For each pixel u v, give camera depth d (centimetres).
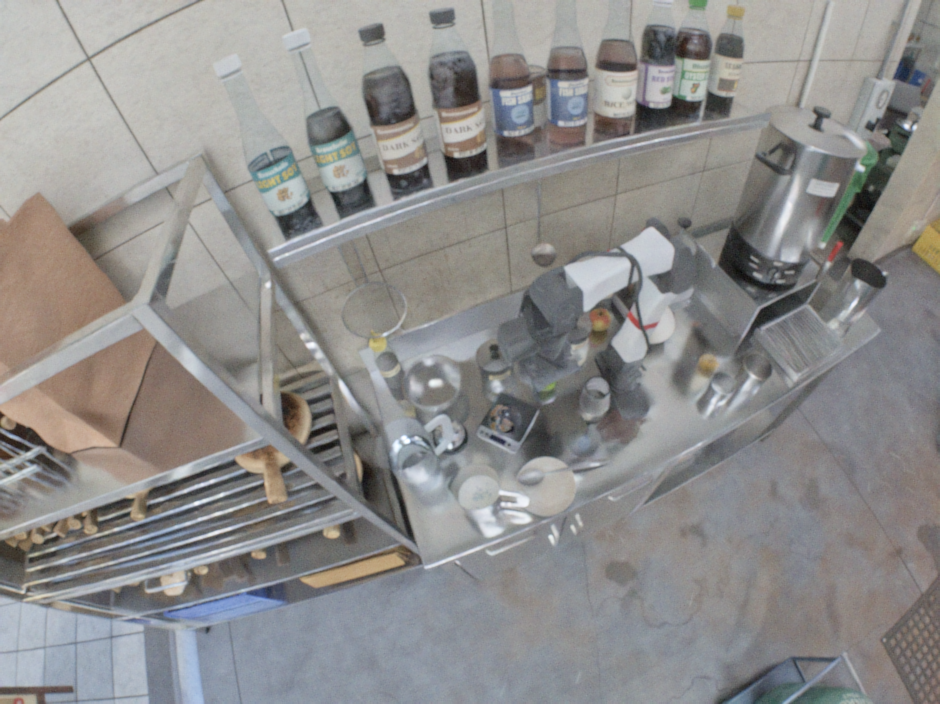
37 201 43.2
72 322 49.6
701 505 154.1
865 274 92.9
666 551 146.2
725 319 105.5
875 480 140.2
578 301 62.1
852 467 146.8
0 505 51.3
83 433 55.3
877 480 139.9
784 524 141.1
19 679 124.3
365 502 85.2
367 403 125.1
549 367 76.6
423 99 65.3
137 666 134.9
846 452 151.5
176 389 61.8
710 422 89.2
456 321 108.6
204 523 90.7
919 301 190.7
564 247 104.4
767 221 83.3
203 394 60.2
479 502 80.9
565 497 84.4
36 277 43.2
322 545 113.8
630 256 61.2
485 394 103.2
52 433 52.0
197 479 90.9
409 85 48.7
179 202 45.3
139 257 65.5
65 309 48.5
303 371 105.1
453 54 48.6
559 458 90.5
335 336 100.2
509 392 102.6
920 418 149.9
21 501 51.5
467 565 108.9
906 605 105.9
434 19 43.1
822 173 66.7
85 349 33.3
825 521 136.9
